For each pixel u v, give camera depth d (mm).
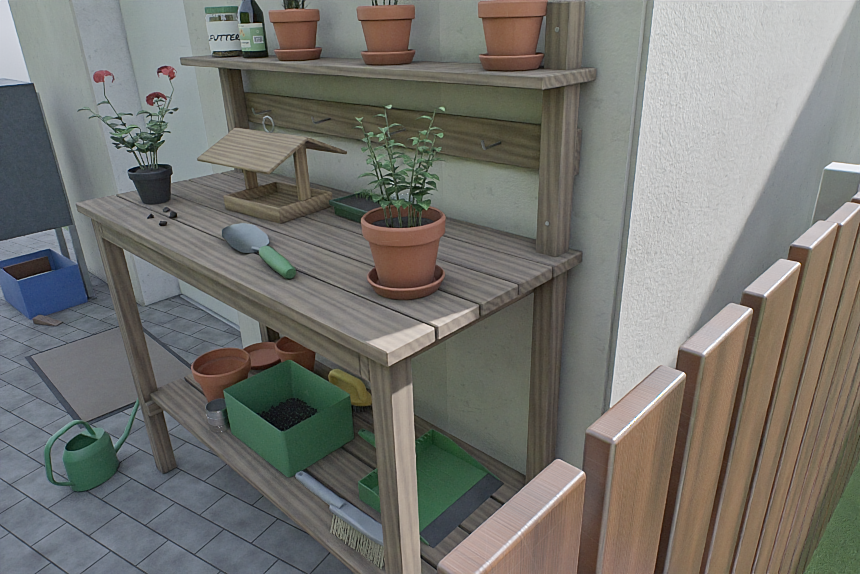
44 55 2824
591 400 1254
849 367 978
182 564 1564
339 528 1264
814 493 1101
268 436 1433
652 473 375
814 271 571
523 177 1195
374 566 1196
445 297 978
